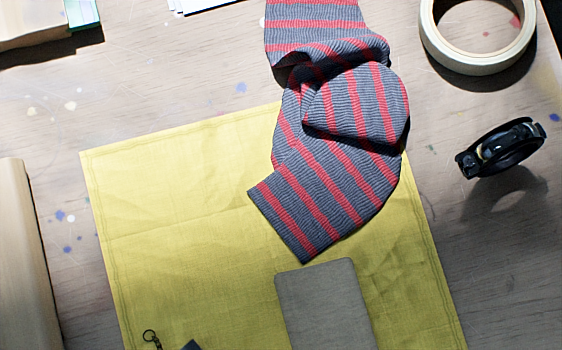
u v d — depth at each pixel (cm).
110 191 105.7
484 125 107.4
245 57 109.5
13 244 101.8
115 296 102.9
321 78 108.4
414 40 109.9
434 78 108.8
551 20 159.3
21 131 107.6
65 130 107.6
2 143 107.2
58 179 106.2
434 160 106.5
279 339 101.8
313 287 102.7
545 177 106.0
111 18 110.8
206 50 109.8
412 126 107.4
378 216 104.9
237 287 103.1
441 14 110.7
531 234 104.4
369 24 110.4
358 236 104.4
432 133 107.2
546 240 104.3
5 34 107.9
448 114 107.8
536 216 104.9
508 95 108.3
